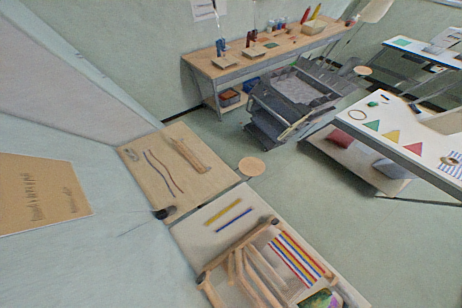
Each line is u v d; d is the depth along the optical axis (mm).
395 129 1042
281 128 1325
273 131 1485
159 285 457
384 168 1399
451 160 916
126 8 829
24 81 454
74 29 794
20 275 262
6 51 385
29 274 271
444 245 1285
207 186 825
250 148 1771
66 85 522
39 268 286
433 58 1522
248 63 1206
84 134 751
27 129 521
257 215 751
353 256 1240
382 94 1209
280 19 1412
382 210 1427
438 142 989
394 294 1122
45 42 427
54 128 638
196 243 688
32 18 546
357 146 1598
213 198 1472
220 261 602
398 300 1105
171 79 1415
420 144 979
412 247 1276
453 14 1498
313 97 900
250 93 1079
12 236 291
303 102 877
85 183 538
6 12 357
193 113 2053
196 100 1911
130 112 785
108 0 768
